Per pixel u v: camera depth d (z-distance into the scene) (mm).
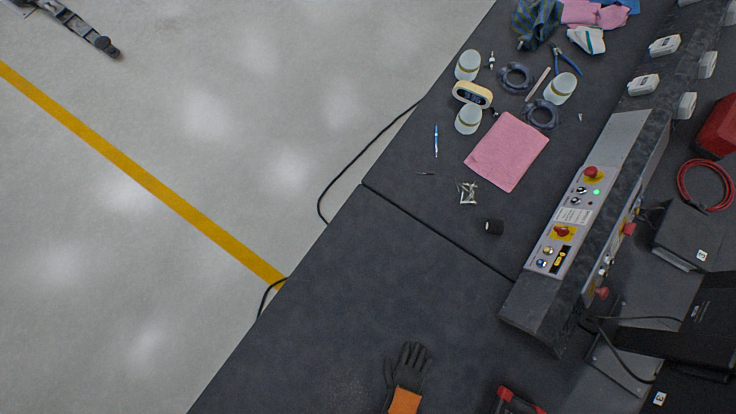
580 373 970
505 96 1251
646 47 1294
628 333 943
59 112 2479
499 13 1367
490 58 1282
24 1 2780
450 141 1203
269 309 1052
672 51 1191
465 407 954
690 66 1141
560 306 927
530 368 978
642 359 965
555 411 944
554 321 917
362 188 1161
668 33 1267
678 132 1184
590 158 1148
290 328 1033
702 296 846
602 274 991
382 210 1135
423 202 1139
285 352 1013
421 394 968
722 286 844
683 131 1185
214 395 985
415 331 1019
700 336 738
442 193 1146
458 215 1122
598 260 960
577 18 1322
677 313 1009
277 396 979
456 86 1195
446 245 1093
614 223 991
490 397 960
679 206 1065
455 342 1006
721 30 1265
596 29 1286
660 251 1053
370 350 1007
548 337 905
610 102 1229
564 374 971
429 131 1218
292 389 983
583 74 1268
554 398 954
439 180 1161
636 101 1169
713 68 1200
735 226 1080
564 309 925
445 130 1217
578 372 971
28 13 2775
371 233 1113
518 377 972
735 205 1100
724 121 1076
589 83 1255
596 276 973
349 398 971
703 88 1233
